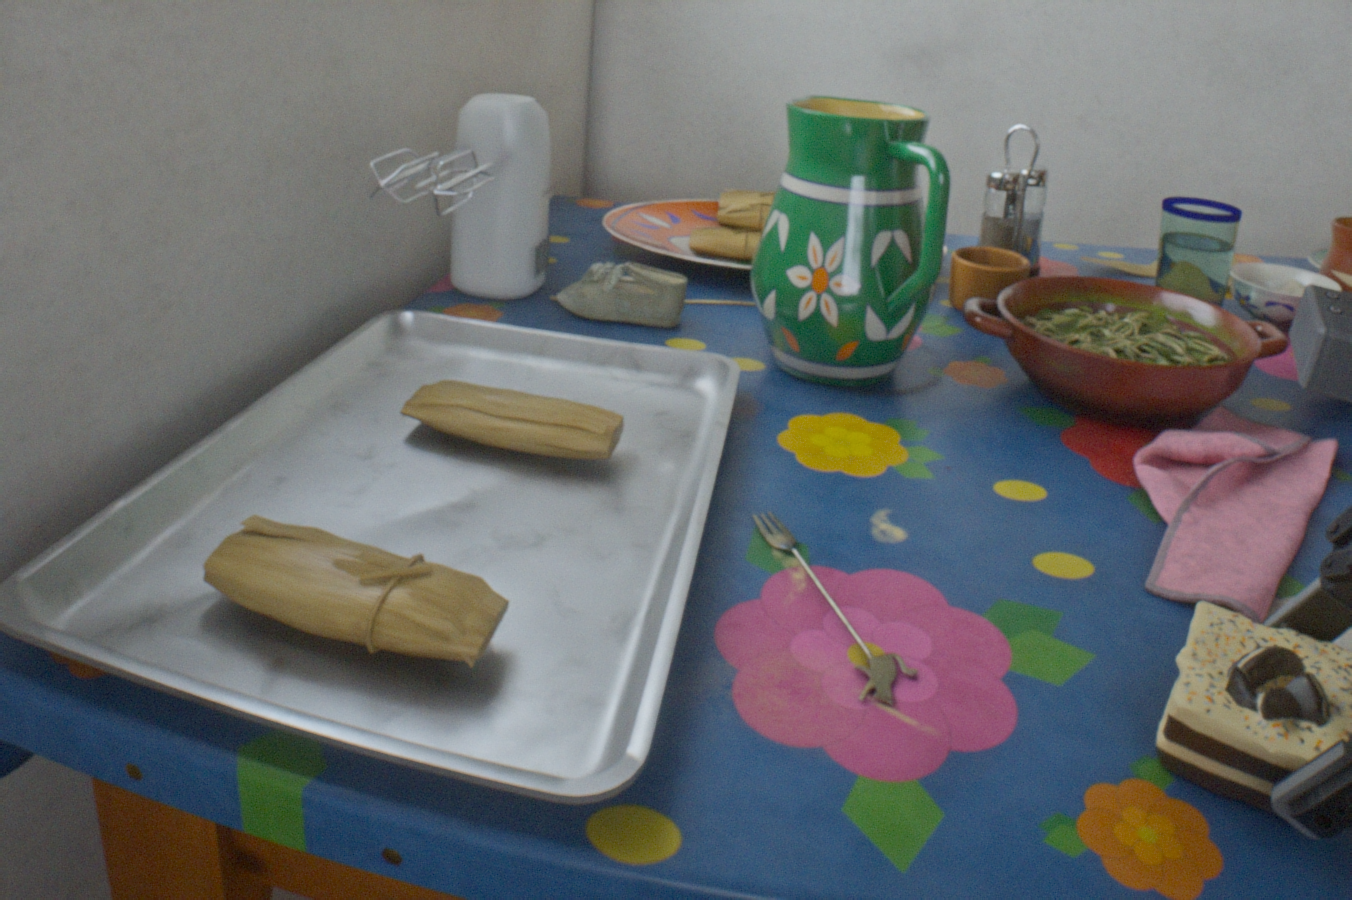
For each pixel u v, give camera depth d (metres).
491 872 0.254
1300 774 0.246
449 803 0.266
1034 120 1.418
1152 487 0.483
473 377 0.611
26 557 0.390
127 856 0.326
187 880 0.321
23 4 0.387
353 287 0.743
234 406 0.574
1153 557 0.429
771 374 0.660
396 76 0.804
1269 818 0.263
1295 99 1.350
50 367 0.411
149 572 0.360
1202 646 0.308
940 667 0.350
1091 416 0.592
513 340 0.654
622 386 0.619
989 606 0.392
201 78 0.529
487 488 0.472
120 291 0.463
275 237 0.622
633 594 0.391
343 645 0.336
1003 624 0.379
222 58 0.549
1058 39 1.406
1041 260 0.999
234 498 0.429
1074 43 1.402
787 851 0.257
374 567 0.352
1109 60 1.395
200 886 0.320
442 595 0.340
